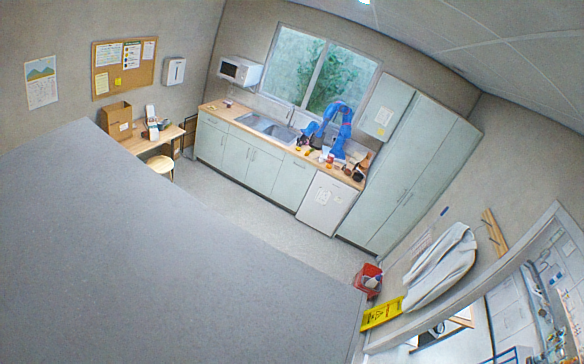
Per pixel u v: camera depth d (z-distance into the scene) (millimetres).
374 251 2837
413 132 2026
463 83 2058
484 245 1181
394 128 2327
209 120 2797
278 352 270
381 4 1046
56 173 338
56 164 353
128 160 459
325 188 2659
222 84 3202
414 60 2179
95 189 362
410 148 2106
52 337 145
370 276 2563
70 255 247
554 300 1650
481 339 2117
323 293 375
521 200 992
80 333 175
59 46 1053
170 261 326
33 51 846
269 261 396
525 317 1738
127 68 1868
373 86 2500
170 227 376
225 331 272
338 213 2751
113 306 230
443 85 2170
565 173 676
